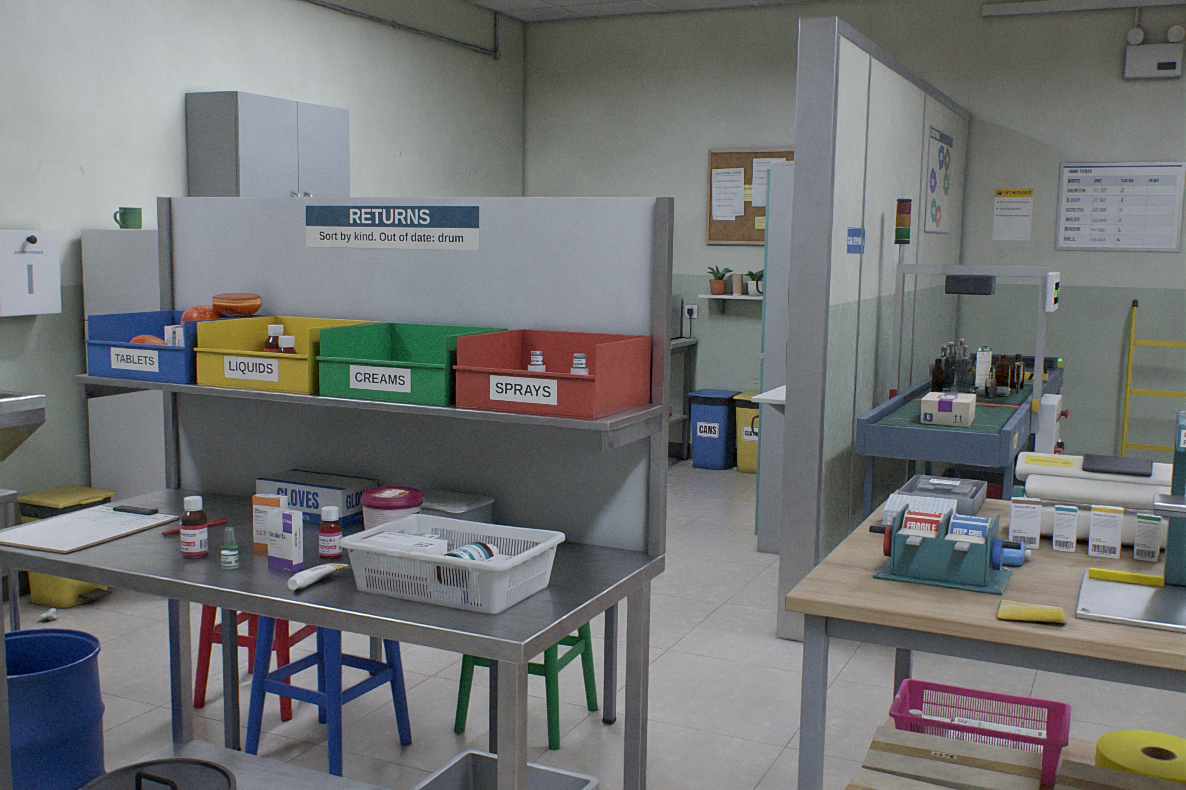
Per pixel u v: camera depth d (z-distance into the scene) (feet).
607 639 11.524
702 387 25.484
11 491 9.586
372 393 7.030
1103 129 21.586
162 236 8.603
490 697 9.504
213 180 17.289
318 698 10.293
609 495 7.346
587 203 7.186
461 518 7.833
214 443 8.683
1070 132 21.827
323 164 18.765
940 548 7.370
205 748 8.920
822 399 13.736
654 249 7.034
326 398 7.150
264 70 18.823
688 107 24.911
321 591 6.384
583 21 25.708
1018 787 7.836
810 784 7.286
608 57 25.554
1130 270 21.658
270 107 17.558
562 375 6.456
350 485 7.846
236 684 10.751
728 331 25.090
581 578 6.707
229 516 8.036
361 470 8.139
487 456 7.693
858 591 7.214
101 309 15.680
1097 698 12.482
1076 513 8.187
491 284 7.536
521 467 7.593
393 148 22.137
